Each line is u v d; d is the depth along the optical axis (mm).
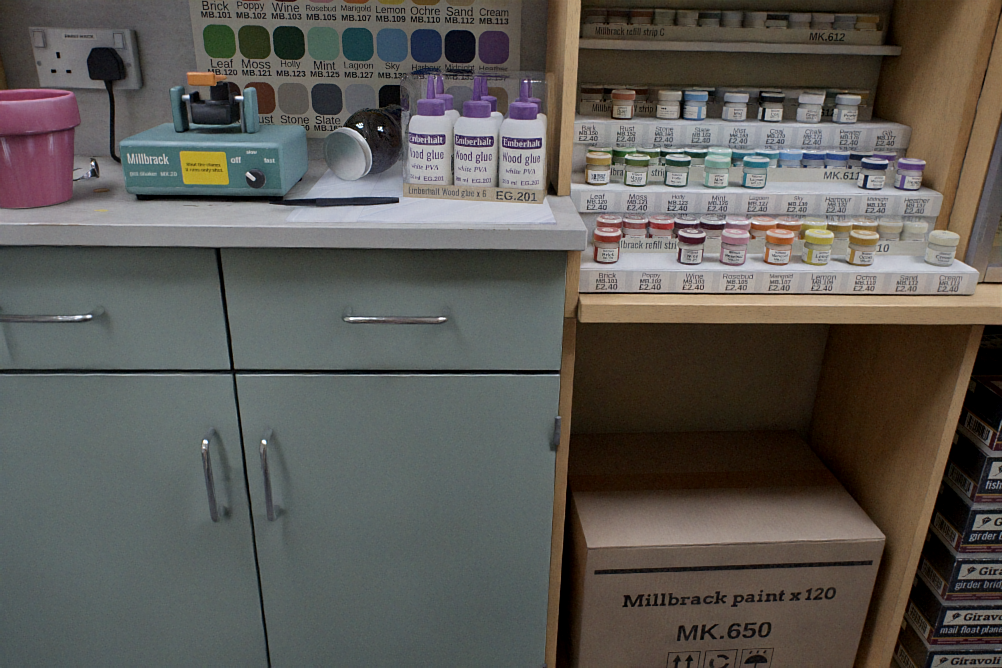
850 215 1097
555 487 1096
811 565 1193
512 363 997
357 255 933
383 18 1195
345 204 972
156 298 942
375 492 1062
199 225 892
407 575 1119
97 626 1130
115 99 1231
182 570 1098
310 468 1043
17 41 1192
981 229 1035
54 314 945
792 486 1306
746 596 1207
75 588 1102
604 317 978
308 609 1134
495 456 1049
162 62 1213
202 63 1208
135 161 962
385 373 999
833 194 1081
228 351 975
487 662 1189
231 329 962
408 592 1130
